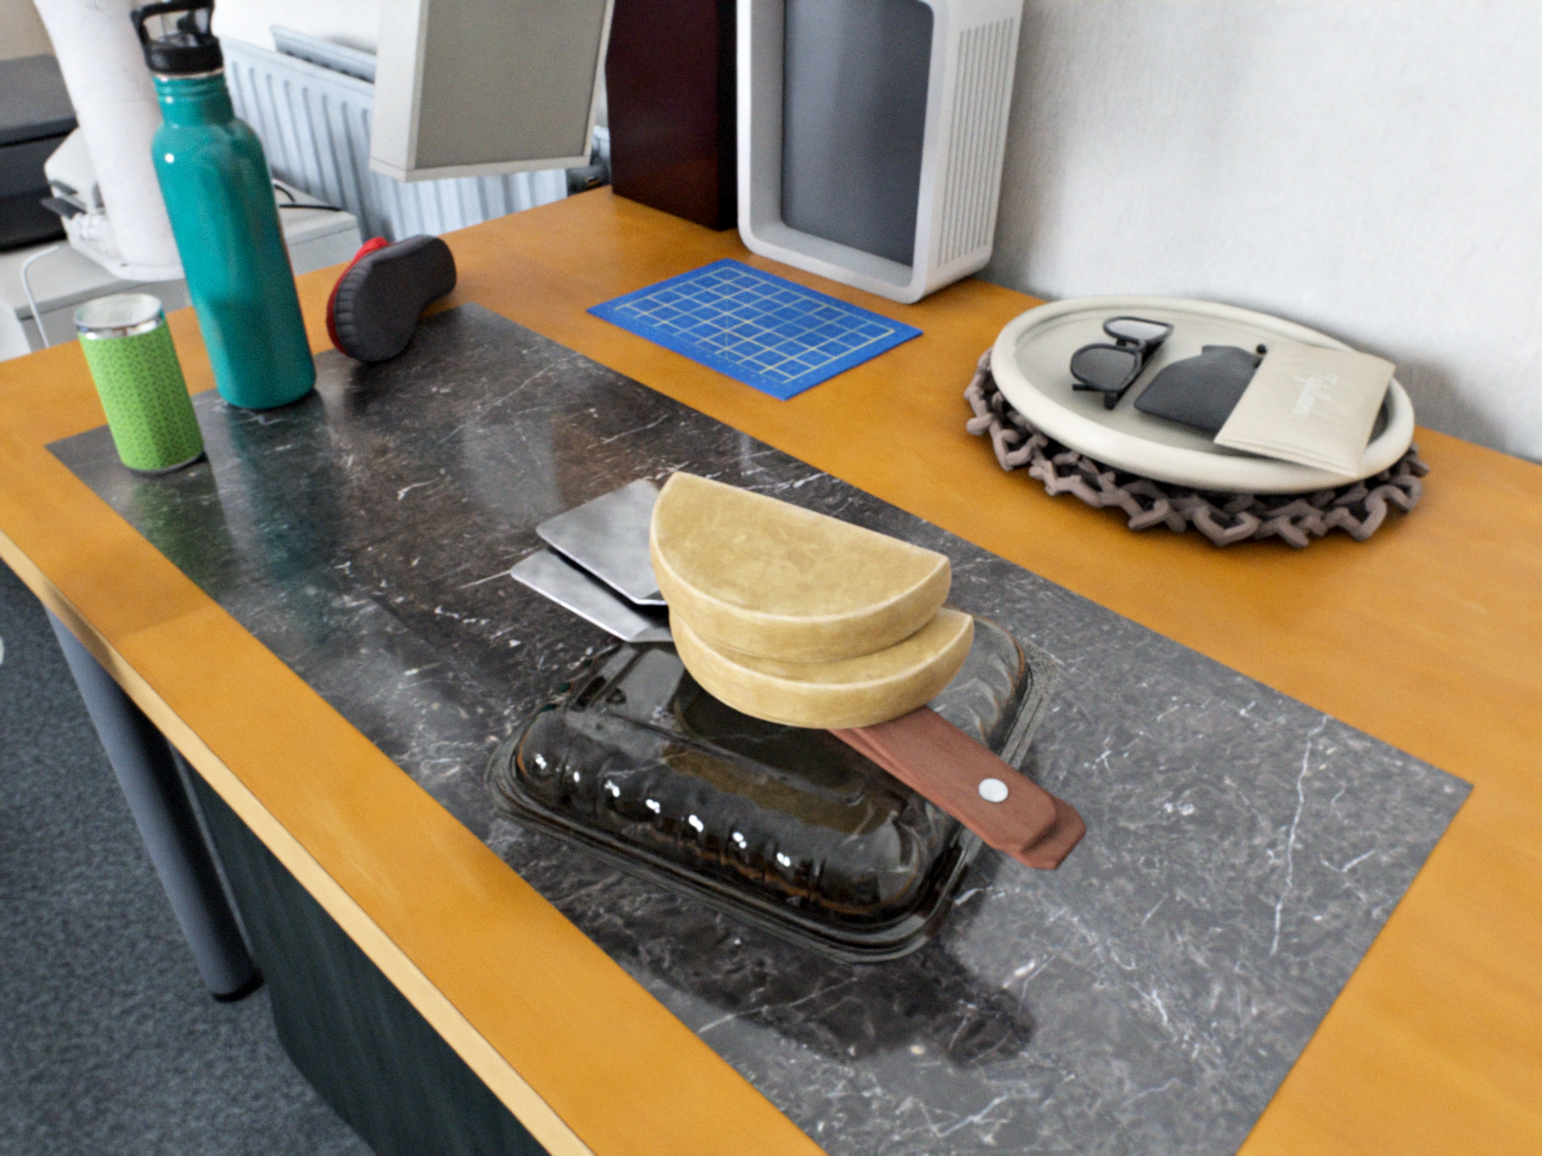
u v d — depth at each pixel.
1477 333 0.892
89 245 1.408
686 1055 0.475
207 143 0.789
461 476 0.829
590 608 0.596
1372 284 0.929
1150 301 0.967
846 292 1.106
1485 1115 0.459
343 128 1.588
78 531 0.769
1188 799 0.590
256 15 1.963
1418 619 0.713
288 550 0.754
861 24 1.044
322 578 0.730
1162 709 0.644
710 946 0.516
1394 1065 0.476
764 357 0.985
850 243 1.158
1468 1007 0.498
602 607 0.597
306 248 1.523
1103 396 0.858
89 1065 1.262
